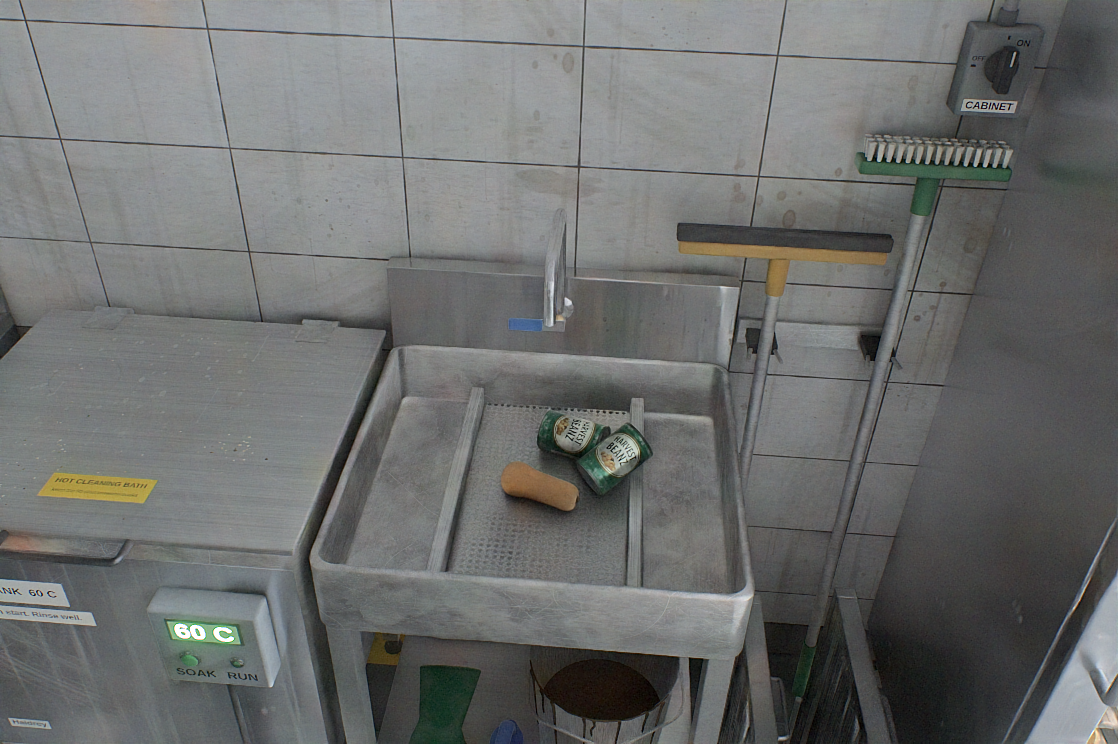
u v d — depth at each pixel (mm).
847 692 1669
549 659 1773
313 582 1425
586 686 1790
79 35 1532
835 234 1550
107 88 1580
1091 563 1208
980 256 1629
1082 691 1284
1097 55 1276
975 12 1403
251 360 1677
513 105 1541
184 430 1515
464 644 1980
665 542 1520
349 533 1484
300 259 1742
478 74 1517
